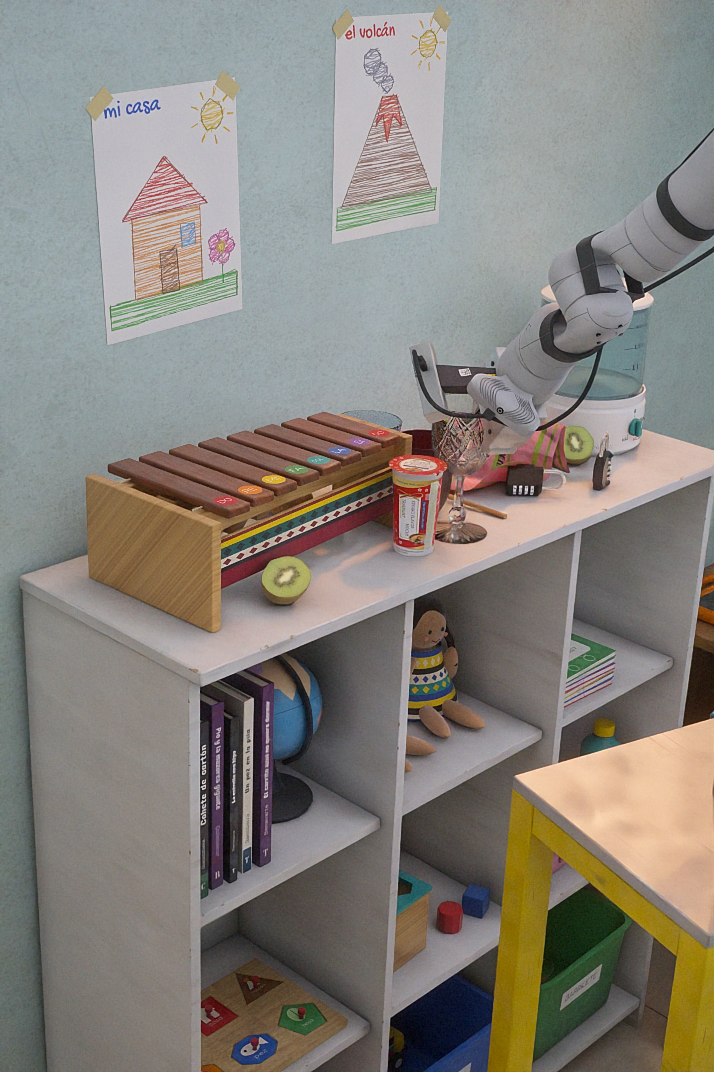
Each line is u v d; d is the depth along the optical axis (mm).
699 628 2713
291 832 1898
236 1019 2038
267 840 1821
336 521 1801
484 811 2289
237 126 1812
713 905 1410
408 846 2432
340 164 1952
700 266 2660
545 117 2227
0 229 1618
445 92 2056
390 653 1846
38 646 1768
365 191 2000
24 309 1670
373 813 1945
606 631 2465
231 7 1753
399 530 1840
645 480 2127
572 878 2386
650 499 2097
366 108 1956
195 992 1732
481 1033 2277
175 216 1783
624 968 2631
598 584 2456
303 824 1915
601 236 1537
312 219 1946
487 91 2118
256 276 1905
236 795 1755
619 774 1619
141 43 1678
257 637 1628
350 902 2026
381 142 1994
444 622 2156
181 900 1690
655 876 1449
